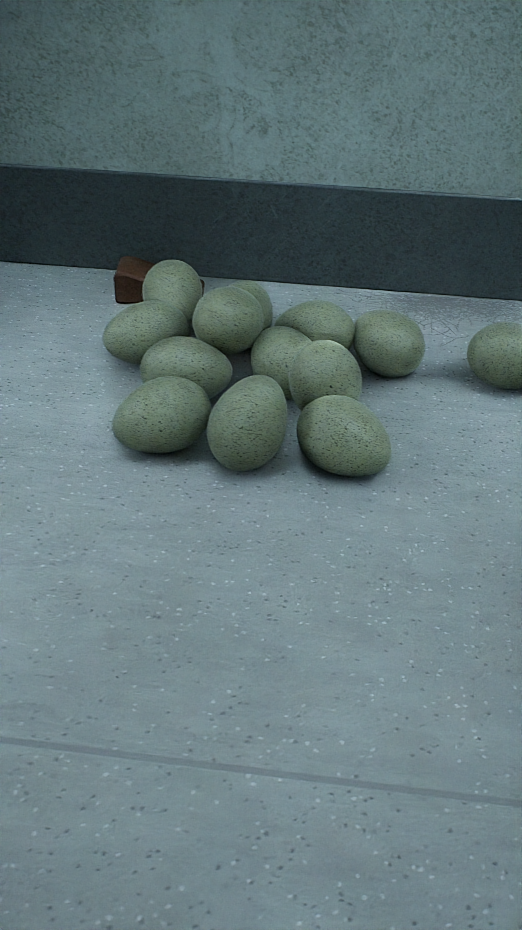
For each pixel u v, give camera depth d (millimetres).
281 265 980
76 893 425
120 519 652
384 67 858
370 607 586
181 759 487
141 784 474
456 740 502
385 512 667
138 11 857
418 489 691
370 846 449
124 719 508
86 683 528
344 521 657
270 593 594
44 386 801
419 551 632
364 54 854
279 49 861
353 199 929
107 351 856
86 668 538
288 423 762
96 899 423
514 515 668
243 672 538
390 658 550
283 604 586
